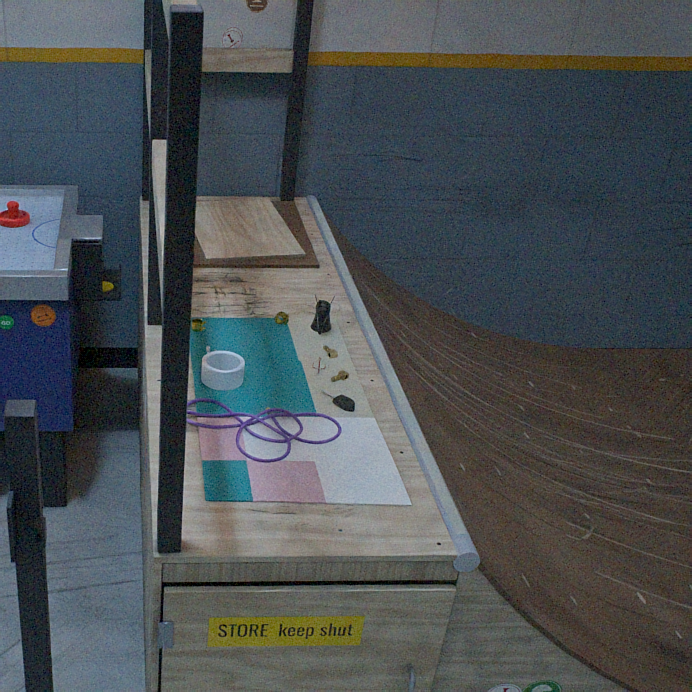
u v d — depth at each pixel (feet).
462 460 7.802
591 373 11.493
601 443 10.116
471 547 5.909
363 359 7.826
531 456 9.233
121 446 10.637
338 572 5.933
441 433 7.876
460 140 10.625
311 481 6.431
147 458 7.137
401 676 6.368
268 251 9.380
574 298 11.743
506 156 10.742
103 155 10.576
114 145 10.520
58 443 9.283
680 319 11.954
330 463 6.605
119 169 10.668
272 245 9.503
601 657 6.651
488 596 6.090
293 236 9.701
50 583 8.815
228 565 5.870
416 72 10.208
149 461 6.614
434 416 8.134
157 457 6.639
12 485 5.238
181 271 4.811
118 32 9.885
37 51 9.958
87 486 10.027
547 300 11.745
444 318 11.476
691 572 8.474
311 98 10.318
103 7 9.749
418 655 6.265
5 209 9.651
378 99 10.349
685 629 7.703
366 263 11.012
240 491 6.324
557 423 10.218
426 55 10.117
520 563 6.934
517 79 10.285
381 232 11.185
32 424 5.027
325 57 10.092
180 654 6.182
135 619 8.463
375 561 5.902
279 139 10.548
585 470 9.502
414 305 11.161
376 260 11.375
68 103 10.257
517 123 10.544
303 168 10.735
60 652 8.127
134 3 9.739
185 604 5.944
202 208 10.275
